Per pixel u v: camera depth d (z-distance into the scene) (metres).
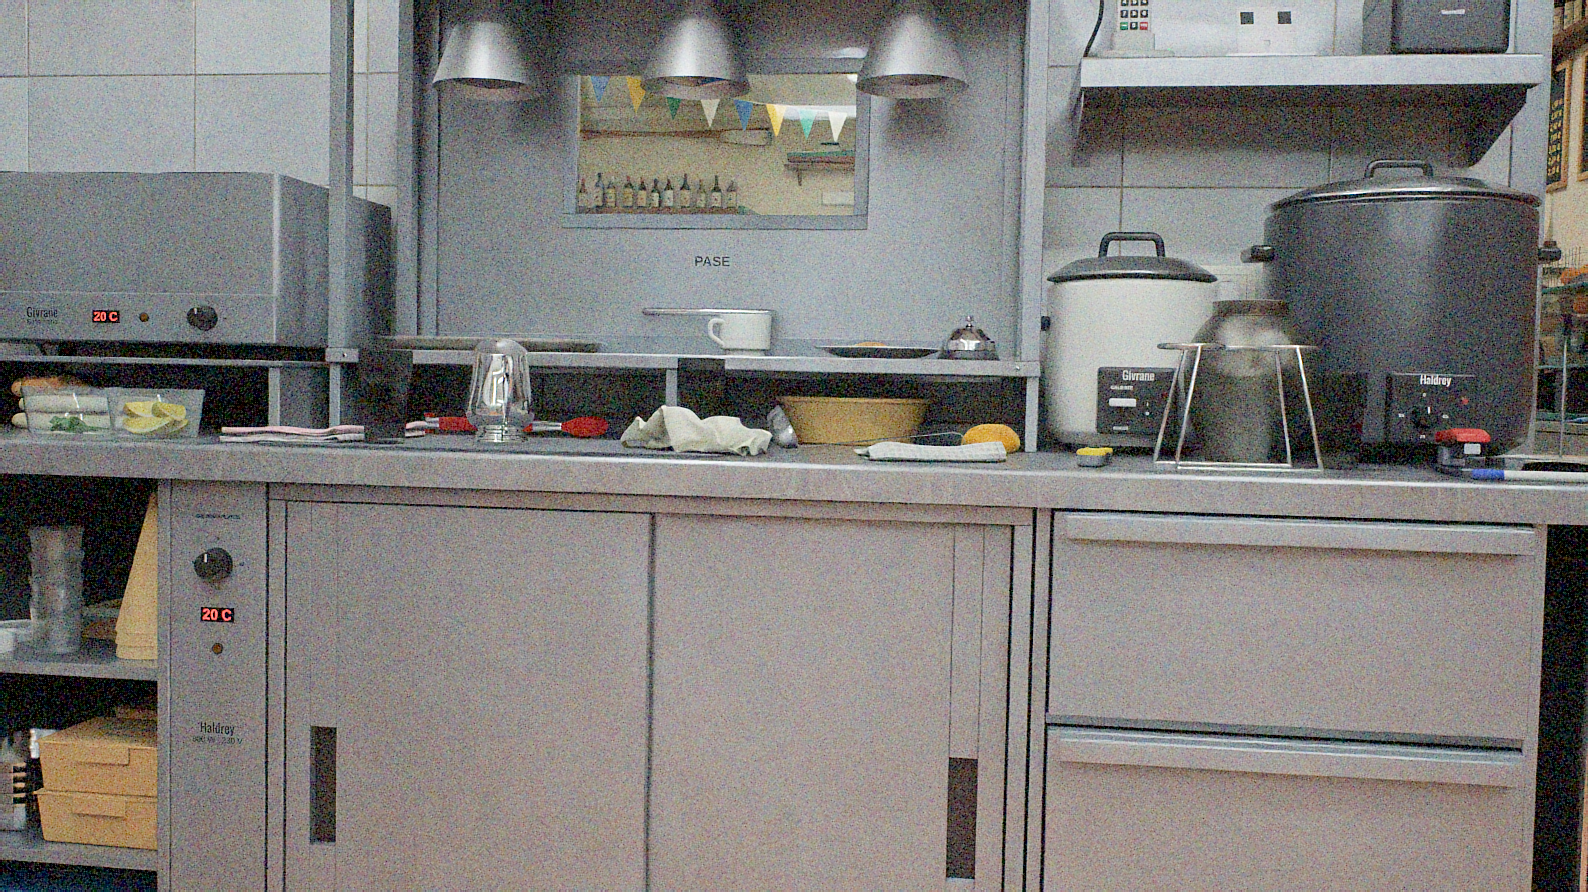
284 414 1.805
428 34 2.123
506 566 1.529
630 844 1.522
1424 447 1.628
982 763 1.489
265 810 1.579
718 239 2.082
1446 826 1.384
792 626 1.511
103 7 2.232
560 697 1.526
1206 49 2.005
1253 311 1.600
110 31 2.232
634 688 1.514
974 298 2.034
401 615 1.547
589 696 1.522
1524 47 1.940
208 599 1.576
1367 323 1.633
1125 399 1.702
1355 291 1.640
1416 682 1.382
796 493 1.452
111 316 1.822
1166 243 2.023
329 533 1.555
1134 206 2.027
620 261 2.104
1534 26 1.937
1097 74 1.797
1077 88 1.866
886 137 2.042
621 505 1.507
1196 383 1.620
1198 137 2.011
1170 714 1.416
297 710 1.569
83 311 1.830
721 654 1.523
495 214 2.127
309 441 1.580
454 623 1.539
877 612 1.498
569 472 1.485
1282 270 1.731
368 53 2.177
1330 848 1.400
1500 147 1.956
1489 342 1.615
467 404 1.603
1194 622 1.409
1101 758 1.403
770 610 1.513
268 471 1.531
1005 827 1.481
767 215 2.067
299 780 1.572
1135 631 1.417
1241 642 1.403
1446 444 1.603
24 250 1.851
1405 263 1.613
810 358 1.796
